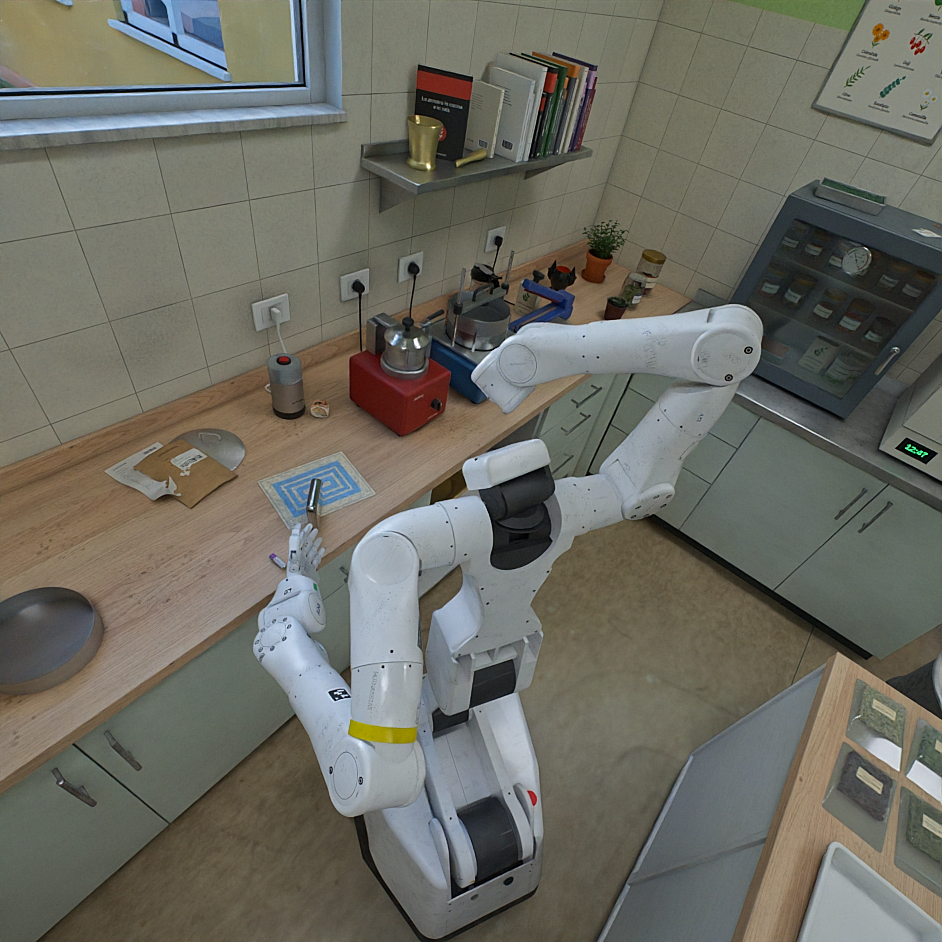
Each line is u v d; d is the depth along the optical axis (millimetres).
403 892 1411
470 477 807
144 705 1081
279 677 789
